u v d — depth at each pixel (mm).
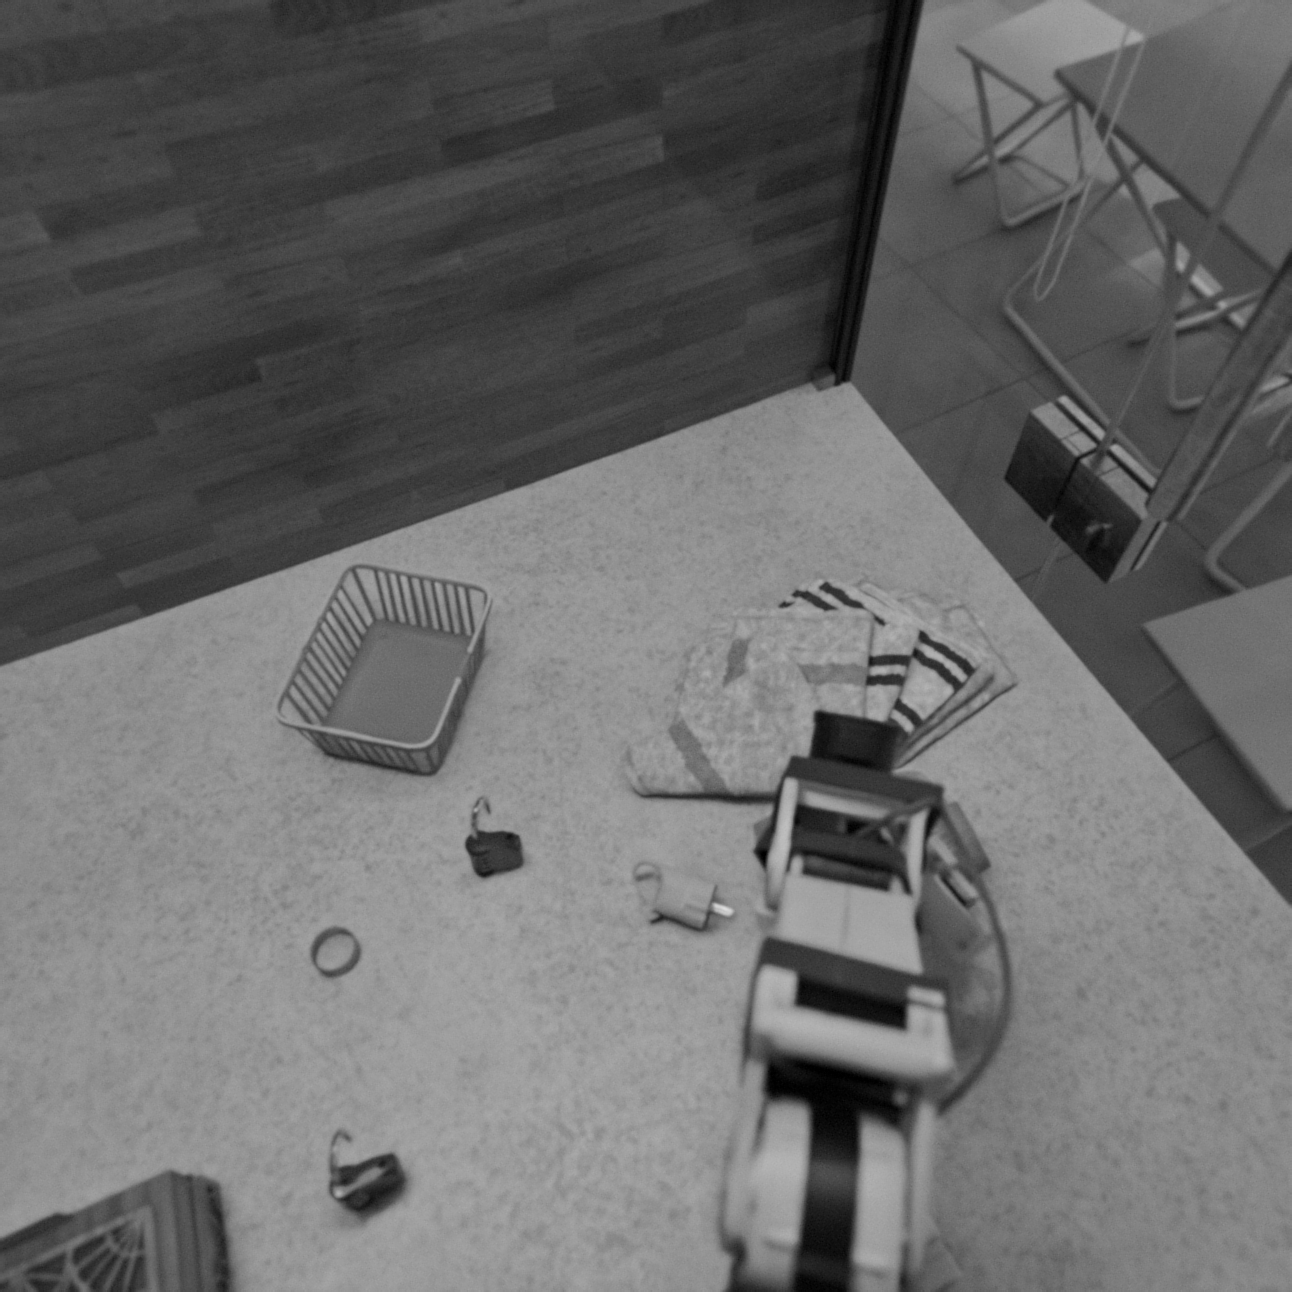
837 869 622
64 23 687
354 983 877
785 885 587
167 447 935
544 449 1129
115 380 869
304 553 1096
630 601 1074
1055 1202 791
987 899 619
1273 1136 815
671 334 1084
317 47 750
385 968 883
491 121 839
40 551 963
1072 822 943
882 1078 493
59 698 1023
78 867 934
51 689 1028
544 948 889
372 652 1041
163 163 764
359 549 1113
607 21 821
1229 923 896
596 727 998
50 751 994
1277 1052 845
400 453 1049
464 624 1062
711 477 1160
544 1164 806
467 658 946
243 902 915
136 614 1064
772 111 942
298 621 1066
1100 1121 818
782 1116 474
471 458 1094
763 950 503
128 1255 699
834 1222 444
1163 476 919
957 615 1053
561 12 802
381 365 963
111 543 987
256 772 979
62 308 810
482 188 877
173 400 904
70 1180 809
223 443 956
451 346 979
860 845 627
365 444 1023
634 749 960
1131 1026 854
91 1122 828
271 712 1012
